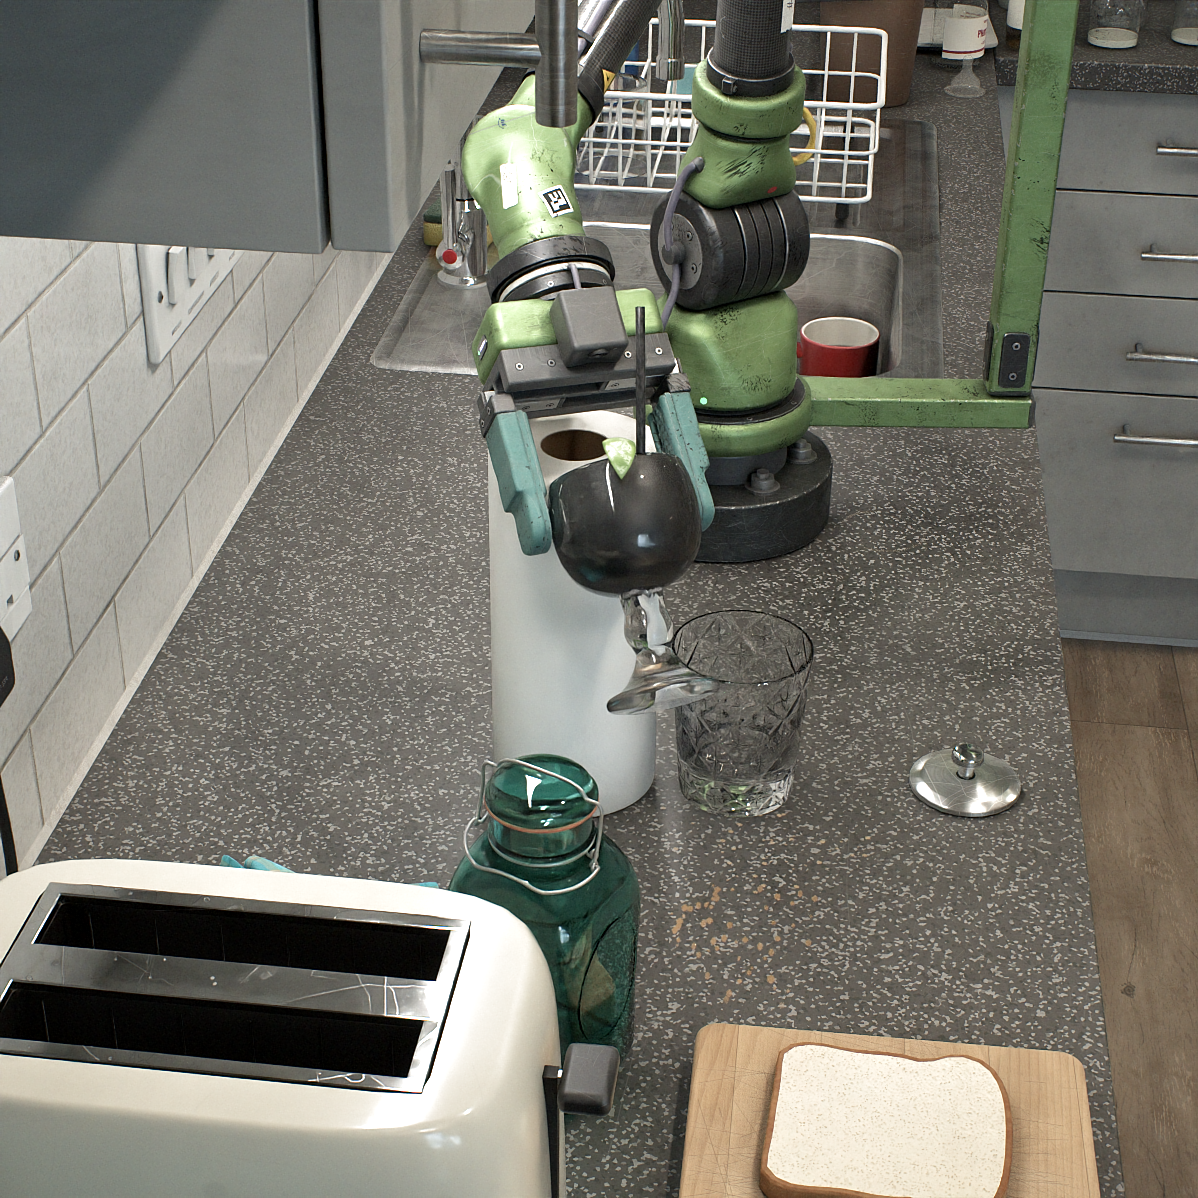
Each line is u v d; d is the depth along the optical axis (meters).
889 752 1.327
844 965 1.149
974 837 1.251
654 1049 1.090
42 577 1.211
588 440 1.210
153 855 1.227
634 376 1.122
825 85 2.369
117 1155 0.788
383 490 1.630
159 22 0.549
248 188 0.569
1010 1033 1.103
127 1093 0.790
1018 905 1.195
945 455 1.692
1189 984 2.519
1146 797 2.850
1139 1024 2.457
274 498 1.616
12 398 1.147
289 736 1.336
